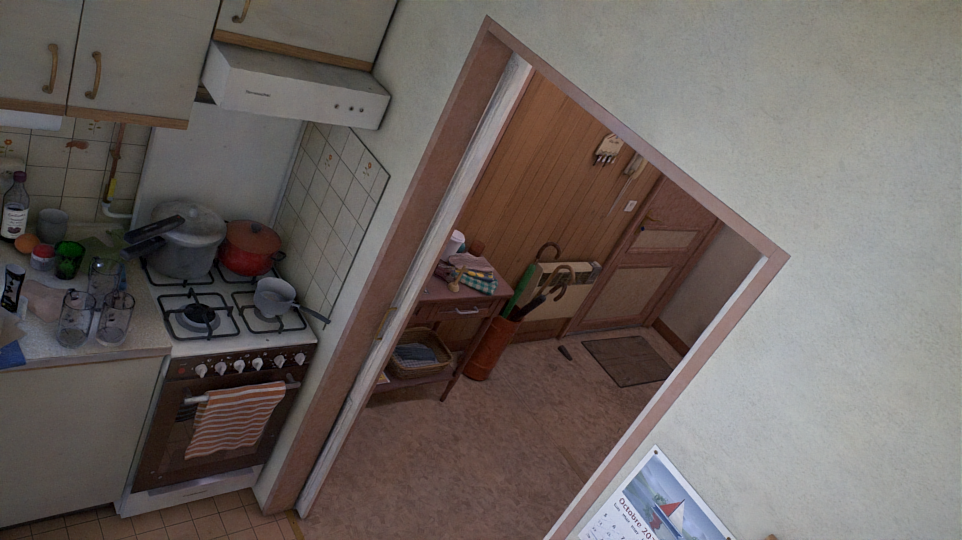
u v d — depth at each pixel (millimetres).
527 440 3885
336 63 2139
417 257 2292
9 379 1911
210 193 2504
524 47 1754
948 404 1105
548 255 4143
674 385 1455
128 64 1811
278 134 2512
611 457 1739
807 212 1257
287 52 2028
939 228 1111
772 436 1308
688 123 1427
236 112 2369
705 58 1398
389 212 2180
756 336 1328
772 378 1307
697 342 1565
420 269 2286
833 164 1225
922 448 1132
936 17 1112
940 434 1114
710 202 1392
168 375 2177
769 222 1308
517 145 3354
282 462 2703
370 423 3475
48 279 2115
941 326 1111
